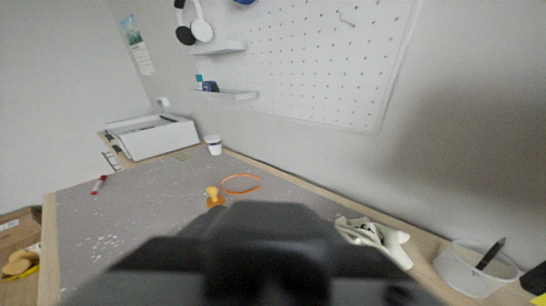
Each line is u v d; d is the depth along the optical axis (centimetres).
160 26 91.3
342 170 58.6
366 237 38.9
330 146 57.4
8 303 84.2
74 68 124.1
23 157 122.6
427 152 40.9
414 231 46.6
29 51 108.9
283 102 58.4
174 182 69.6
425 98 36.8
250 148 88.6
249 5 50.4
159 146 96.6
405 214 51.3
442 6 30.0
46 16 108.7
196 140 110.9
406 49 34.5
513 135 31.4
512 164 33.1
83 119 136.5
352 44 38.6
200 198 60.4
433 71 34.3
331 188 65.4
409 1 30.5
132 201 59.9
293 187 64.7
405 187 47.8
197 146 109.4
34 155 125.7
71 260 41.4
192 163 83.6
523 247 37.5
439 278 36.2
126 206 57.7
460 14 29.2
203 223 9.0
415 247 42.5
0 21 99.0
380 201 54.7
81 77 127.9
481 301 32.5
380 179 51.4
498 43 28.1
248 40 56.2
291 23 45.1
